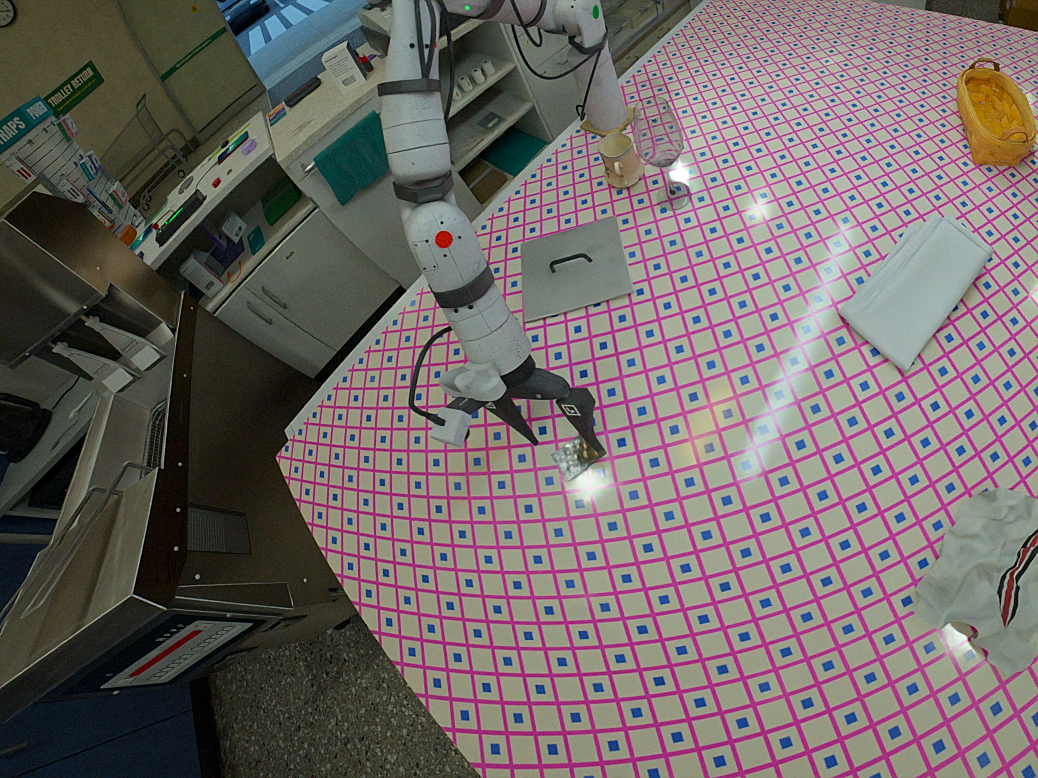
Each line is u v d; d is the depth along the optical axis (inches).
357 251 46.60
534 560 10.65
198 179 29.71
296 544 10.97
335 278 43.13
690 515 13.03
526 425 15.89
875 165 29.64
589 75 32.62
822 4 52.31
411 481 13.14
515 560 10.49
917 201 26.30
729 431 16.49
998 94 31.89
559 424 17.15
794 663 5.94
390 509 11.30
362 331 48.25
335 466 12.44
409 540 10.04
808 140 32.89
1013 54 38.38
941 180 27.32
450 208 13.87
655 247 26.49
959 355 17.25
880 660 5.24
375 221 46.14
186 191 27.77
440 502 12.49
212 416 13.49
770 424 16.53
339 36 174.49
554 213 29.70
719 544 11.68
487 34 65.67
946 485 11.83
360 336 47.82
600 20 31.60
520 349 14.58
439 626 6.27
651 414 17.57
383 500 11.64
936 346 18.05
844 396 17.06
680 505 13.49
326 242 42.00
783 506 12.94
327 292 41.76
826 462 14.42
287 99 44.88
